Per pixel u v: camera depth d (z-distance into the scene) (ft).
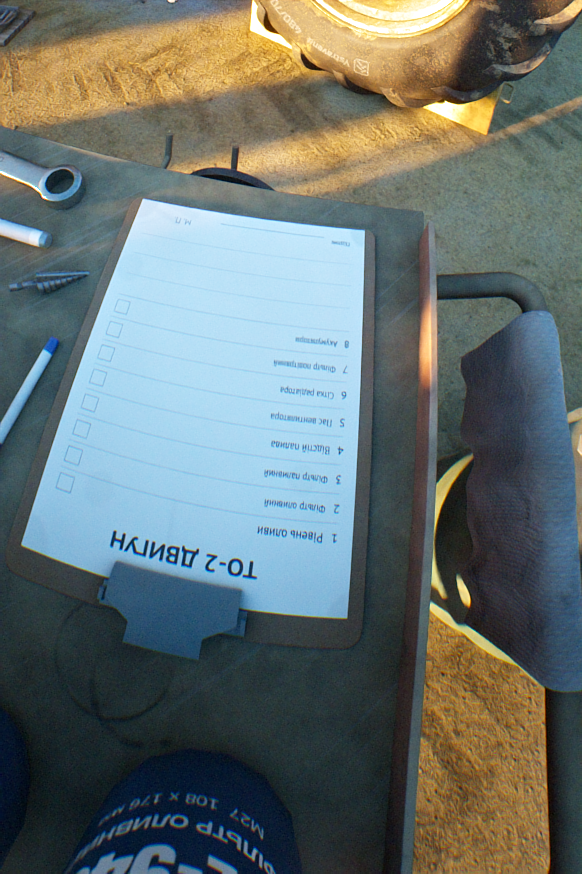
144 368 0.867
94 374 0.831
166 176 1.362
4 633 0.329
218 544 0.569
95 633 0.379
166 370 0.872
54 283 0.981
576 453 1.329
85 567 0.479
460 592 1.059
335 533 0.606
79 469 0.646
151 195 1.297
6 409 0.717
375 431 0.802
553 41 4.425
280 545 0.580
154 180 1.344
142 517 0.591
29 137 1.415
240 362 0.912
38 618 0.373
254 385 0.869
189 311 1.005
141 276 1.065
